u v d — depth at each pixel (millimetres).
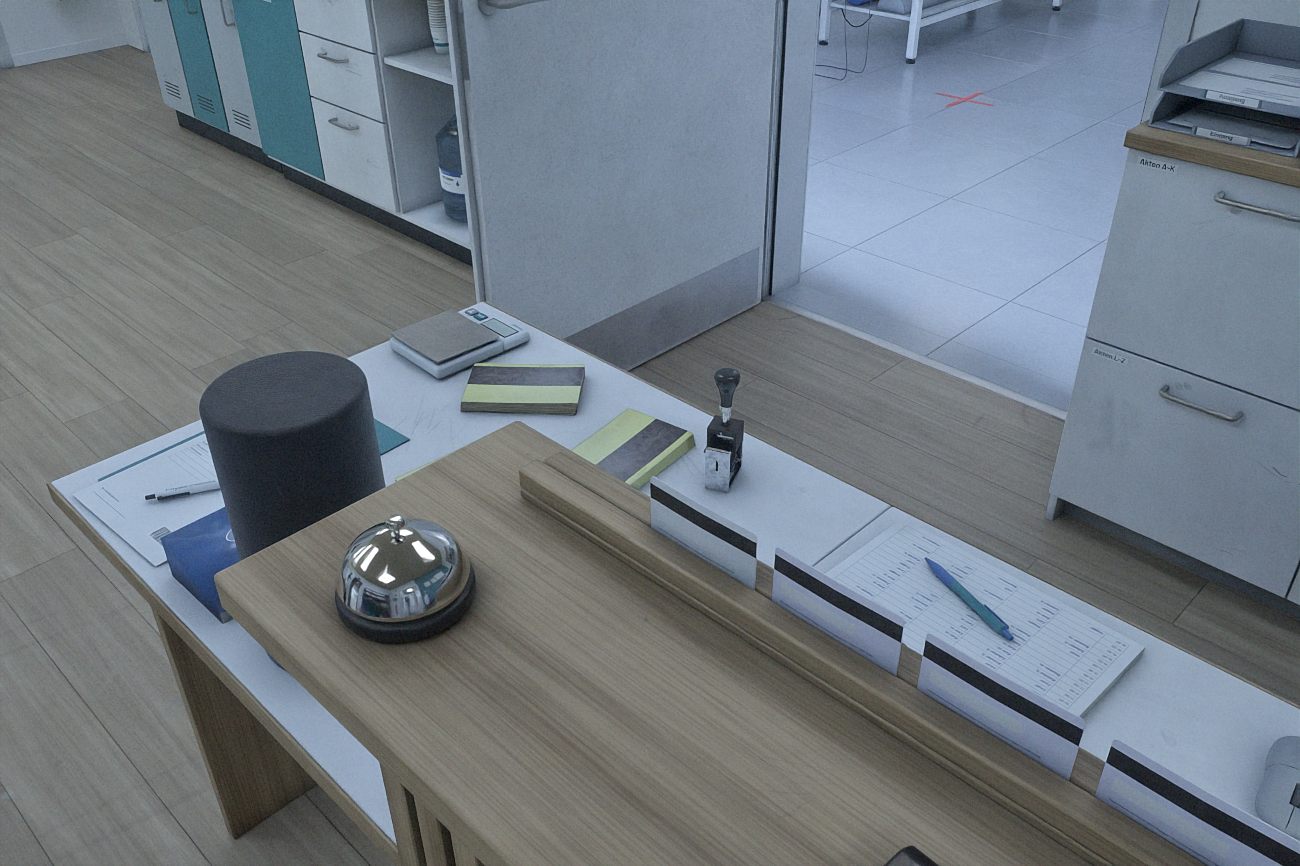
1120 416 2250
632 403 1549
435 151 3761
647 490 1378
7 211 4150
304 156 4060
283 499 991
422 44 3566
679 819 546
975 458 2710
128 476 1414
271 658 1131
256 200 4204
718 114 2933
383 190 3754
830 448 2756
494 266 2574
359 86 3598
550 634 655
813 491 1371
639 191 2829
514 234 2581
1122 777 511
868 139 4679
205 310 3441
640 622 663
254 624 680
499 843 536
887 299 3433
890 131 4761
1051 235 3820
